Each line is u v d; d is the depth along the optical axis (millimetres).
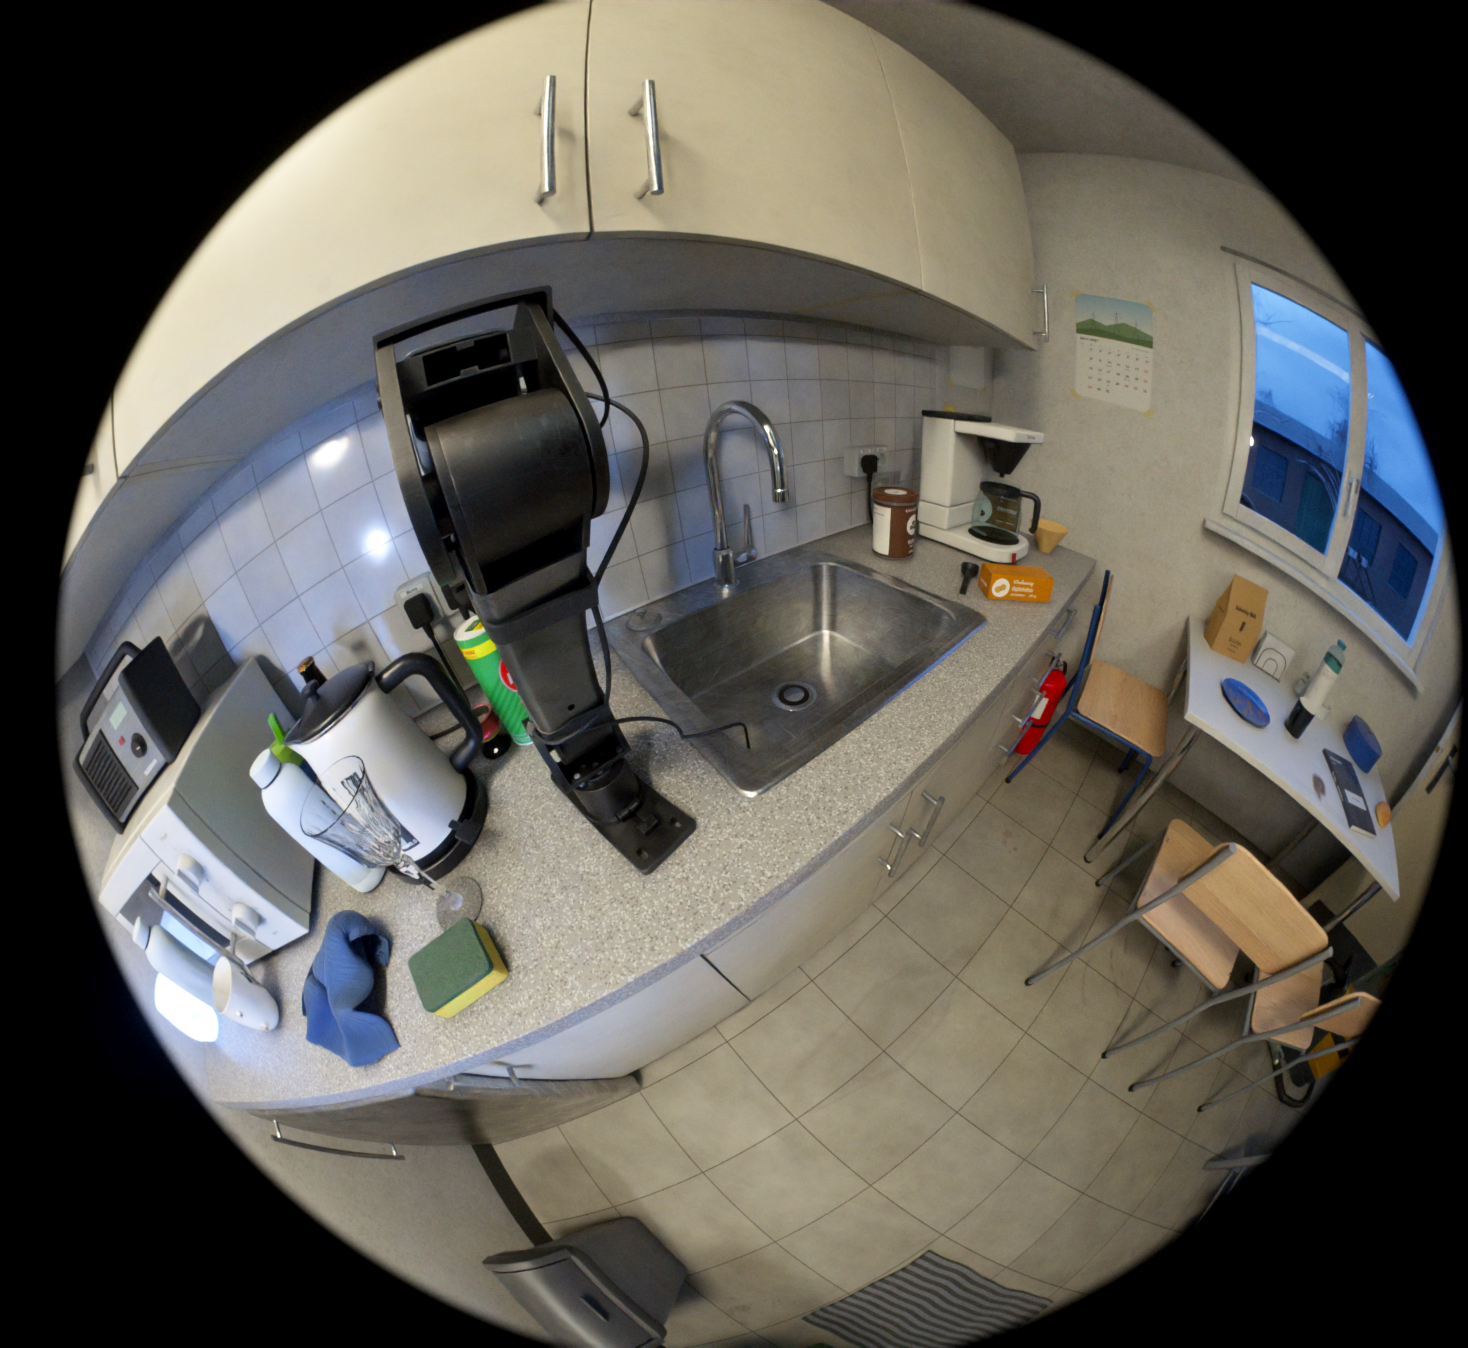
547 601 184
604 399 232
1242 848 279
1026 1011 708
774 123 151
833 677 818
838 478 935
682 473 695
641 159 145
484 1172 286
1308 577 410
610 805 367
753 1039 793
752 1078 700
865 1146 501
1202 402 541
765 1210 360
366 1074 118
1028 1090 510
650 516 700
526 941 283
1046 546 859
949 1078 616
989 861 1128
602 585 705
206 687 222
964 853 1171
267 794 185
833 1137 537
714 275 354
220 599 220
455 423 98
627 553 707
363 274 89
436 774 343
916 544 930
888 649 826
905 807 627
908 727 465
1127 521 1011
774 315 621
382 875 312
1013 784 1350
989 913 987
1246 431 446
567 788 335
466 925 261
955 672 535
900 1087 628
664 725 506
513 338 113
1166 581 961
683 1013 527
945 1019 761
